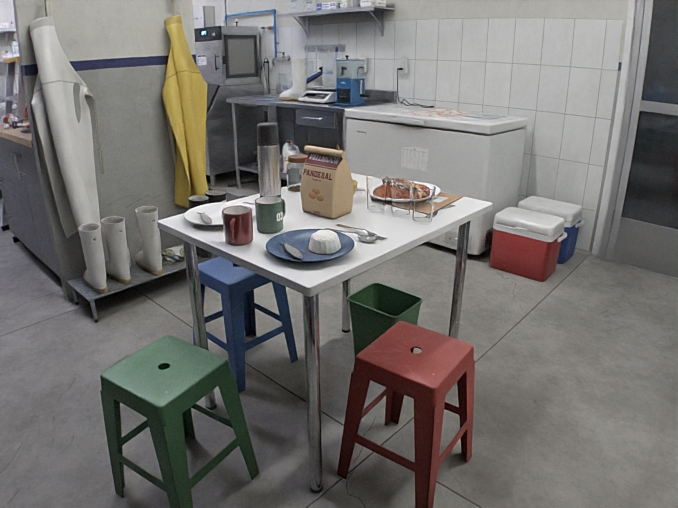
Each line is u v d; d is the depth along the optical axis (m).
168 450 1.175
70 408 1.776
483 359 2.095
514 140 3.050
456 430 1.692
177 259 2.719
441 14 3.434
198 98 2.830
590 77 2.874
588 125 2.970
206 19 5.130
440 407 1.258
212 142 4.632
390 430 1.701
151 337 2.264
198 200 2.771
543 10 2.942
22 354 2.100
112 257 2.420
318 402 1.317
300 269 1.184
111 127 2.506
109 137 2.513
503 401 1.831
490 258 2.997
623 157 2.834
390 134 3.246
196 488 1.452
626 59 2.688
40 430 1.654
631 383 1.896
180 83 2.609
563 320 2.389
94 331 2.303
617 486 1.413
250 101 4.205
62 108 2.178
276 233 1.418
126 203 2.684
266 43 4.762
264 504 1.402
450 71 3.525
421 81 3.716
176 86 2.612
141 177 2.711
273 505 1.400
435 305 2.556
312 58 4.409
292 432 1.694
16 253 3.236
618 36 2.686
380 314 1.894
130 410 1.782
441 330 2.324
